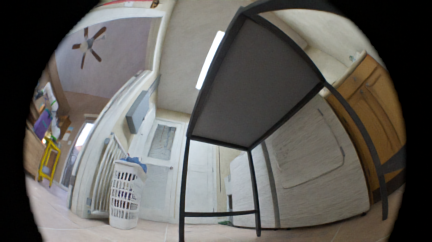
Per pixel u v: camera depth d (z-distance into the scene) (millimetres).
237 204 1297
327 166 454
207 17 836
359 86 227
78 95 1718
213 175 2177
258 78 447
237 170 1448
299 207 600
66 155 1142
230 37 266
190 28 994
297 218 586
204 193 1965
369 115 212
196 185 1979
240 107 617
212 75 419
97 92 2015
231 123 738
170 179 1845
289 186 701
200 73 1786
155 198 1605
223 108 626
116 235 385
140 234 572
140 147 1595
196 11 719
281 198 770
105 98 2243
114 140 788
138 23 757
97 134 630
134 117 1104
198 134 835
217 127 773
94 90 1917
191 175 2029
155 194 1636
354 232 134
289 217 650
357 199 237
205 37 1166
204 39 1198
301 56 275
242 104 597
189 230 1053
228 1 553
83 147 532
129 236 455
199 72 1766
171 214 1574
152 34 767
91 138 601
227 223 1532
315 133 551
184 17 794
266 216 841
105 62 1281
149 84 1429
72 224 174
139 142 1505
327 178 458
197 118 652
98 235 265
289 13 389
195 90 2124
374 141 197
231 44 293
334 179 411
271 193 862
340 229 241
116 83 1908
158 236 635
